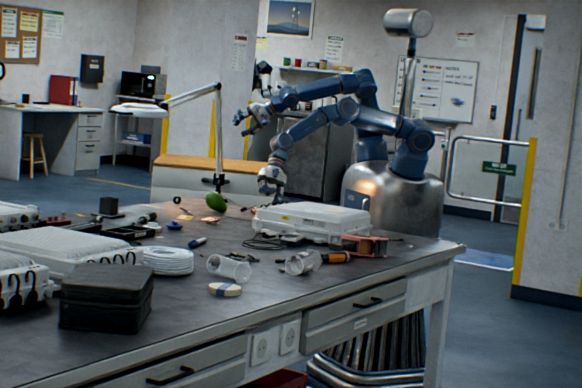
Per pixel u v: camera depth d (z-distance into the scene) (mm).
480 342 5897
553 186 6970
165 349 2255
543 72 6949
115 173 11972
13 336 2170
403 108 4364
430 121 11177
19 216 3014
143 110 3755
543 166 6993
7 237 2691
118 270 2401
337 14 11620
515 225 10774
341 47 11624
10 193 9750
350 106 4078
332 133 11153
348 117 4067
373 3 11401
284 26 11942
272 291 2812
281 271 3056
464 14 10910
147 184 11282
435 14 11065
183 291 2715
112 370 2100
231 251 3291
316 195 11207
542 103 6967
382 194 4218
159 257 2858
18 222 3014
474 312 6632
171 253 2966
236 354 2562
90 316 2253
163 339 2252
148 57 12913
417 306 3647
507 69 10730
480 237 9750
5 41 11083
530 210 7057
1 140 10685
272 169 3914
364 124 4116
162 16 12767
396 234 3976
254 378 2695
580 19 6807
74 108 11254
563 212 6950
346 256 3307
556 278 7004
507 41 10709
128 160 13171
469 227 10326
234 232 3684
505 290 7413
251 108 4149
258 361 2681
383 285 3322
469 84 10921
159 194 6305
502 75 10759
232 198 6311
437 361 3908
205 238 3429
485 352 5693
